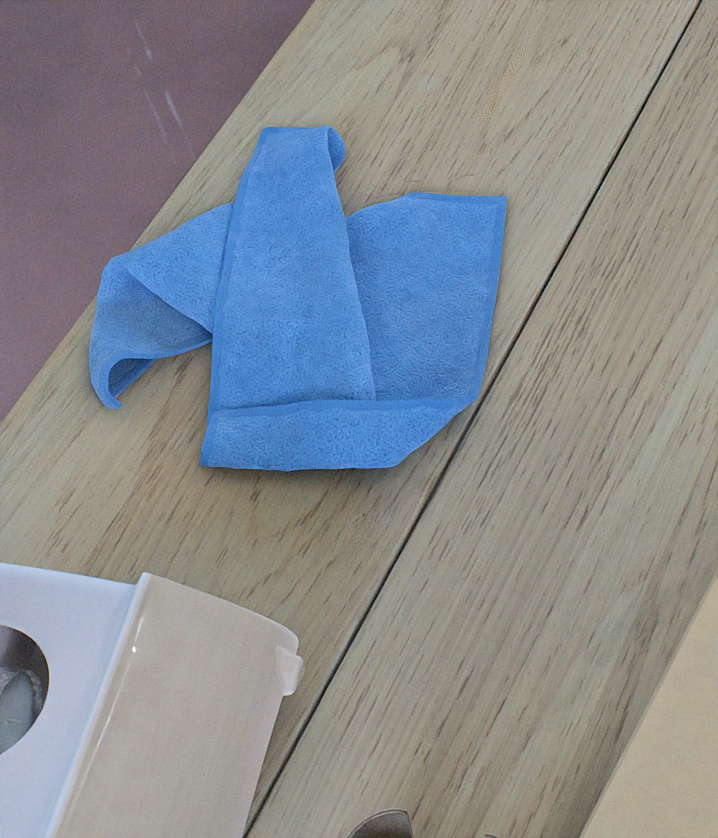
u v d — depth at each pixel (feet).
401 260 2.054
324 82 2.303
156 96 5.794
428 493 1.854
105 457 1.934
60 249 5.375
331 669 1.727
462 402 1.864
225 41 5.939
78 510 1.890
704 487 1.813
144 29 6.034
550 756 1.637
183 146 5.617
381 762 1.653
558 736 1.649
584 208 2.100
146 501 1.887
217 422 1.900
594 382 1.921
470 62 2.294
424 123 2.227
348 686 1.711
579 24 2.318
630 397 1.901
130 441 1.944
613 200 2.099
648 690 1.669
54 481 1.920
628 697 1.667
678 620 1.715
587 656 1.701
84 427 1.966
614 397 1.904
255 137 2.248
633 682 1.676
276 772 1.664
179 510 1.874
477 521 1.819
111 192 5.516
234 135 2.256
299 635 1.755
